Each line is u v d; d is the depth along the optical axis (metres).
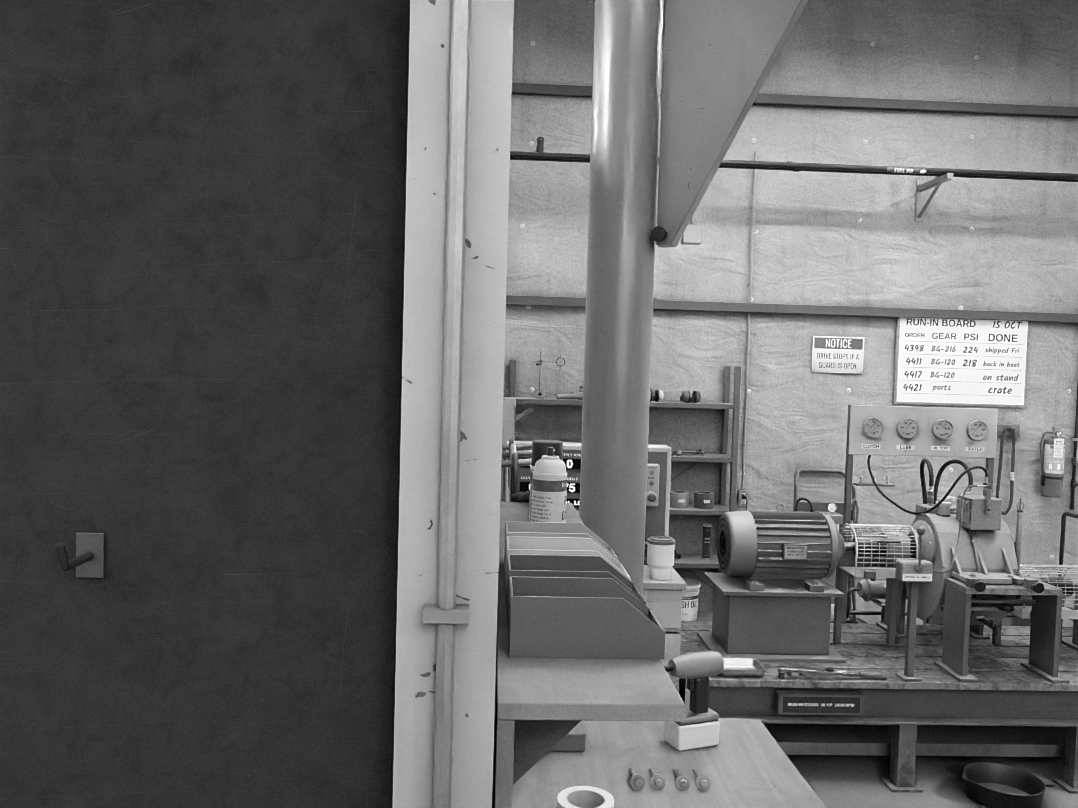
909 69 6.208
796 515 4.325
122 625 1.017
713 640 4.416
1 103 0.984
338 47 0.998
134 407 1.006
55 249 0.994
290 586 1.024
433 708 0.916
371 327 1.014
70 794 1.023
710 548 6.307
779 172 6.202
